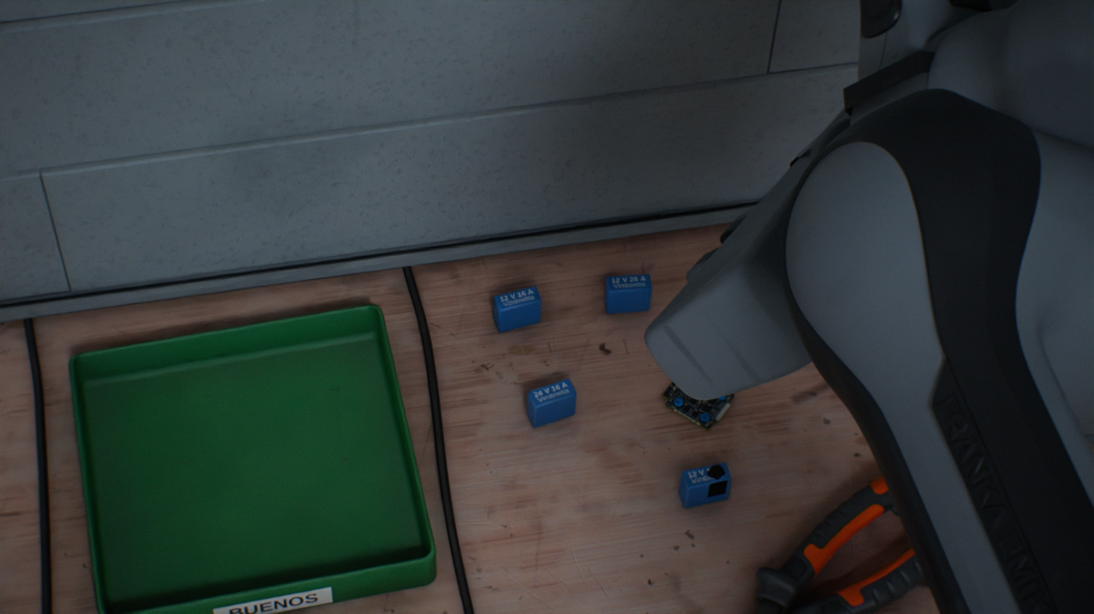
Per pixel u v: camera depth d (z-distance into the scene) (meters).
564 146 1.364
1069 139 0.728
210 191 1.333
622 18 1.274
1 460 1.321
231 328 1.341
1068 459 0.605
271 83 1.261
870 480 1.329
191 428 1.334
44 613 1.254
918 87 0.784
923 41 0.801
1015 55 0.739
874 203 0.653
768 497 1.320
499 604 1.272
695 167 1.409
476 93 1.305
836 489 1.325
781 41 1.320
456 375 1.367
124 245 1.361
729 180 1.428
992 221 0.635
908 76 0.786
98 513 1.295
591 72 1.309
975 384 0.619
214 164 1.313
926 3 0.815
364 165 1.341
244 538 1.289
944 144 0.650
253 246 1.388
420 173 1.359
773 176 1.434
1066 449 0.609
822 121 1.395
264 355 1.367
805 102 1.375
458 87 1.297
